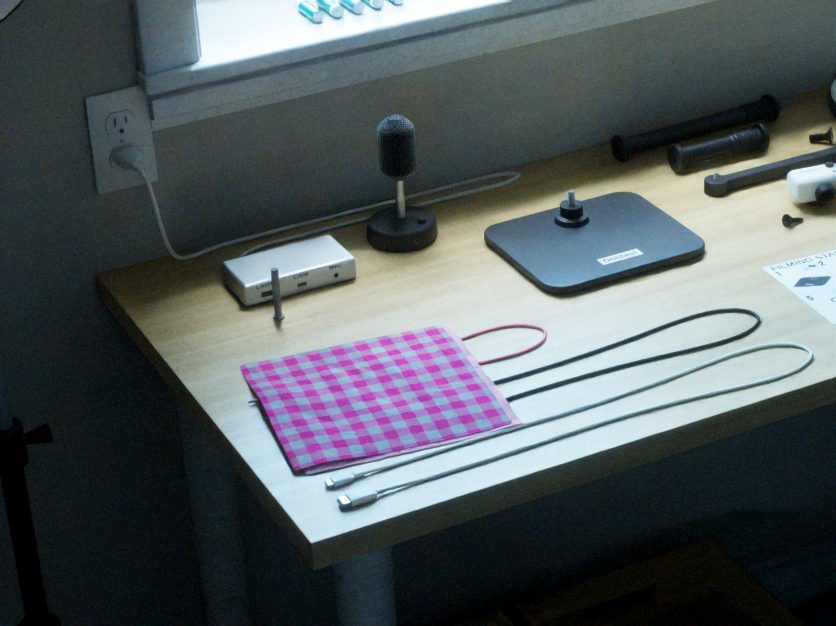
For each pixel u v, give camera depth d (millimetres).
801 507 2956
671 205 2374
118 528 2452
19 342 2292
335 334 2147
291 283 2219
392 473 1910
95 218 2270
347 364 2085
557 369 2061
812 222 2318
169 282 2269
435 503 1864
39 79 2174
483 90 2425
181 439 2439
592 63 2478
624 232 2293
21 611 2439
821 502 2970
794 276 2206
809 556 2996
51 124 2201
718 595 2810
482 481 1891
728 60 2567
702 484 2850
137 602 2509
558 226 2314
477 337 2127
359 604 1948
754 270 2224
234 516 2389
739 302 2163
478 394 2015
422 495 1876
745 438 2850
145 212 2294
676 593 2794
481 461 1916
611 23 2460
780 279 2202
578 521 2775
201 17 2355
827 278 2199
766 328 2112
